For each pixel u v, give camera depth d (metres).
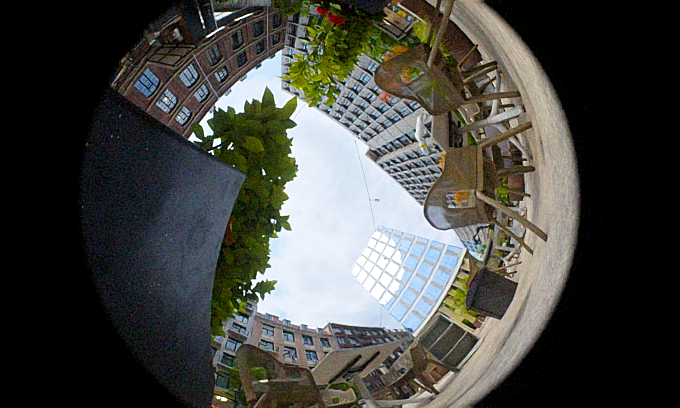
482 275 0.636
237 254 0.447
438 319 1.144
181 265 0.073
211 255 0.143
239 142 0.321
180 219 0.067
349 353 0.623
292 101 0.523
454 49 0.630
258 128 0.378
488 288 0.497
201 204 0.094
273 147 0.497
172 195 0.054
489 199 0.397
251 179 0.389
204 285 0.128
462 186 0.565
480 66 0.271
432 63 0.376
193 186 0.075
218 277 0.389
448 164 0.674
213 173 0.097
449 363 0.479
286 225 1.046
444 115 0.837
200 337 0.097
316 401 0.227
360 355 0.643
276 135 0.481
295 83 0.626
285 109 0.495
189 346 0.055
